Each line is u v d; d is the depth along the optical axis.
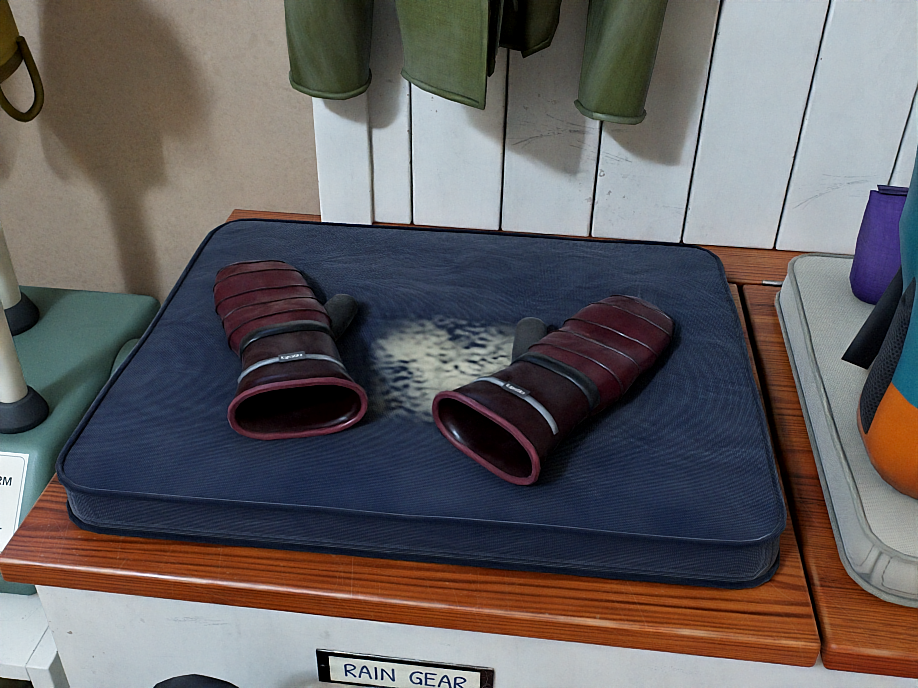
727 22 0.818
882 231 0.735
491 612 0.567
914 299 0.541
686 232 0.933
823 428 0.667
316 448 0.617
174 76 0.918
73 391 0.806
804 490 0.655
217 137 0.948
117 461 0.605
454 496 0.584
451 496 0.584
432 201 0.947
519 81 0.869
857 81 0.833
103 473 0.597
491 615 0.567
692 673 0.611
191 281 0.789
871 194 0.738
